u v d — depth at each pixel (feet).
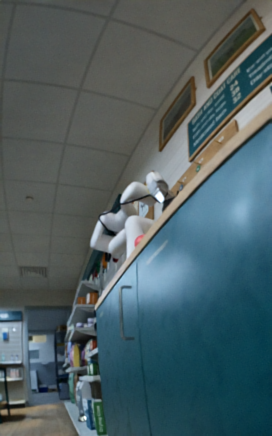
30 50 2.426
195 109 3.779
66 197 7.868
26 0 1.298
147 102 4.942
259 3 2.331
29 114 4.037
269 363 0.995
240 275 1.114
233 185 1.137
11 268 11.945
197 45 3.572
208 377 1.323
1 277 12.633
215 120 3.197
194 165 3.623
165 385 1.742
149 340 1.948
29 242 10.022
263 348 1.018
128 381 2.451
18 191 6.619
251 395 1.076
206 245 1.315
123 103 4.784
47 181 6.725
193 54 3.795
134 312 2.229
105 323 3.235
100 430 5.464
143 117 5.406
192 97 3.757
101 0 1.998
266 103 2.474
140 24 2.794
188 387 1.489
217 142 3.149
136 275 2.192
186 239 1.480
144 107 5.080
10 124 4.033
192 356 1.442
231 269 1.161
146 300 1.987
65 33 2.423
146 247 2.002
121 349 2.608
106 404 3.451
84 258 13.199
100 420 5.510
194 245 1.409
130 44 3.214
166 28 3.024
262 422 1.027
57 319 26.037
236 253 1.131
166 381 1.726
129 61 3.638
